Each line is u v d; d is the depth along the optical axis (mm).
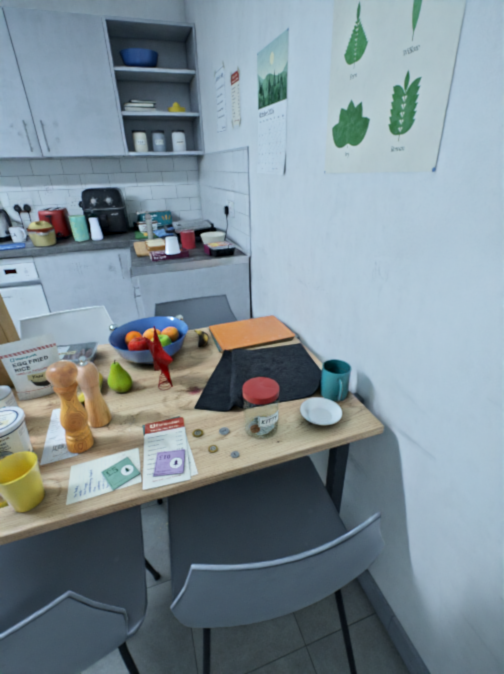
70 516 660
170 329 1227
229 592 555
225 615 610
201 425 880
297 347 1231
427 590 873
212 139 2170
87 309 1480
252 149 1530
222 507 982
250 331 1326
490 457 632
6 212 2252
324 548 535
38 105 2024
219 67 1786
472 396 647
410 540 906
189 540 887
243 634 1079
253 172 1566
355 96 817
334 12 838
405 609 982
